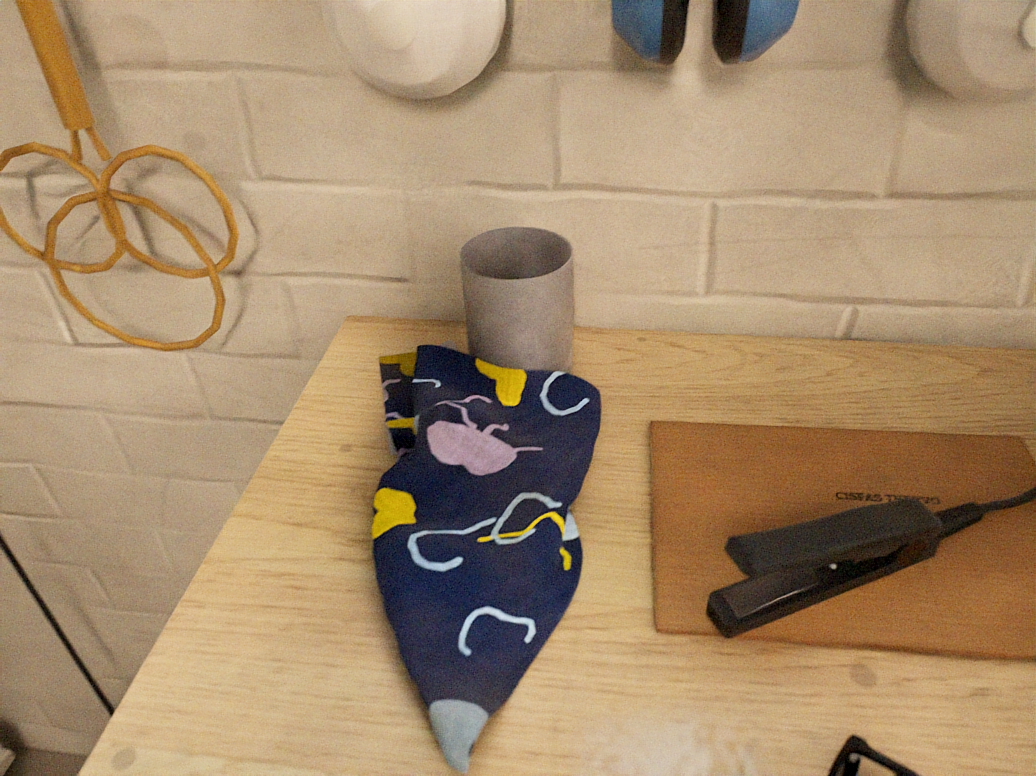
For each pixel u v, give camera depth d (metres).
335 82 0.575
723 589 0.422
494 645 0.418
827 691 0.392
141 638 1.078
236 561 0.472
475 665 0.408
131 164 0.641
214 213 0.657
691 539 0.466
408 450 0.538
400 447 0.536
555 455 0.520
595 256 0.628
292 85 0.581
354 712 0.393
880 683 0.394
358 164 0.611
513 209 0.614
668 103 0.549
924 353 0.607
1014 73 0.435
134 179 0.649
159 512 0.907
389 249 0.653
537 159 0.587
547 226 0.619
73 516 0.936
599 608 0.436
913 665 0.401
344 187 0.625
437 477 0.508
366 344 0.647
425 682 0.393
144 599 1.020
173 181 0.645
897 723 0.378
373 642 0.424
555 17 0.526
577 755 0.372
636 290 0.641
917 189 0.558
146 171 0.643
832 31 0.507
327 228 0.649
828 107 0.535
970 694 0.388
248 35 0.564
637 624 0.427
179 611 0.445
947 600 0.425
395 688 0.403
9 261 0.720
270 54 0.570
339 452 0.545
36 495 0.923
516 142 0.582
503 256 0.594
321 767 0.372
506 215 0.618
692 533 0.469
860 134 0.542
